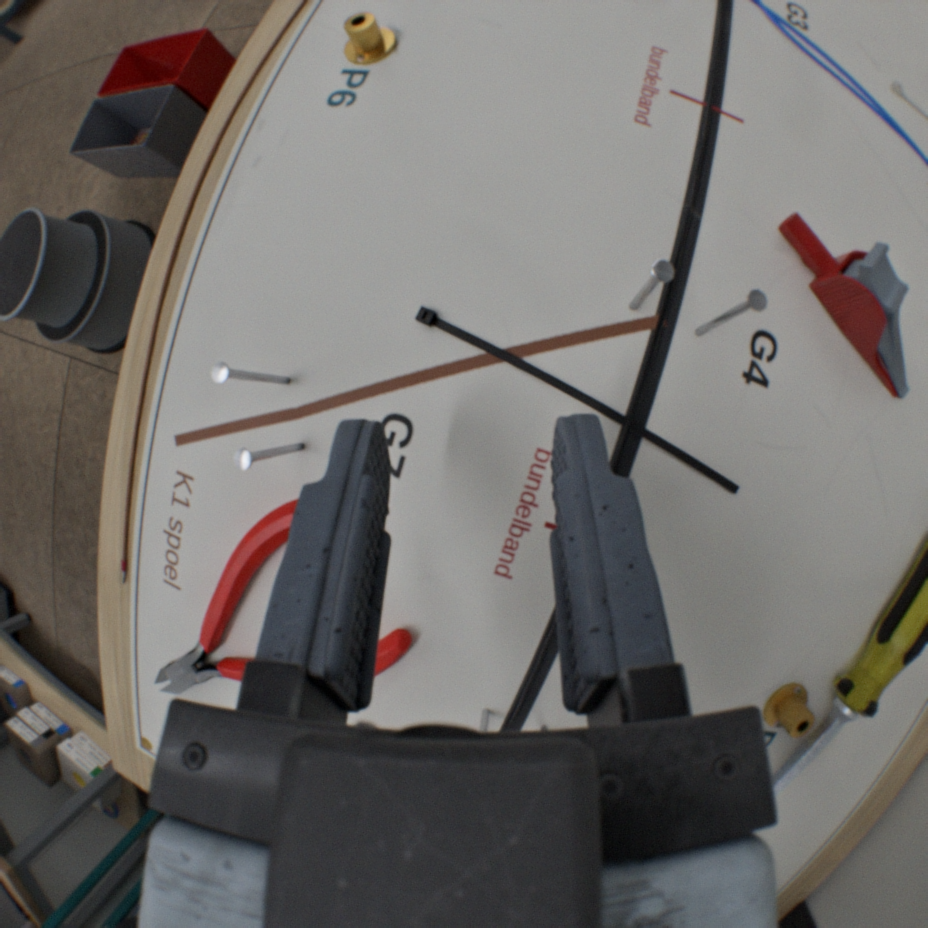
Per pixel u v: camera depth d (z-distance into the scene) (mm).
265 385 186
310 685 76
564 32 148
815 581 167
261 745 58
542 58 152
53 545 1271
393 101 162
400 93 162
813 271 145
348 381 181
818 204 145
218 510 196
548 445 175
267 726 60
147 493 201
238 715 61
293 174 172
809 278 151
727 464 167
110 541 210
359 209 171
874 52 118
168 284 186
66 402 1184
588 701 84
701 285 159
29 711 1063
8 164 1121
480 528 182
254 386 186
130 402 197
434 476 182
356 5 155
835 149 138
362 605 103
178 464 196
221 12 944
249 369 186
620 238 161
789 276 153
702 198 153
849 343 152
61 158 1083
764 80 138
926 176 129
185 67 765
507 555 183
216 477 194
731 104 143
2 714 1251
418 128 163
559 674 187
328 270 176
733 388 163
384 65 160
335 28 159
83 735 1101
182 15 956
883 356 138
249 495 193
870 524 160
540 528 180
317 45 161
